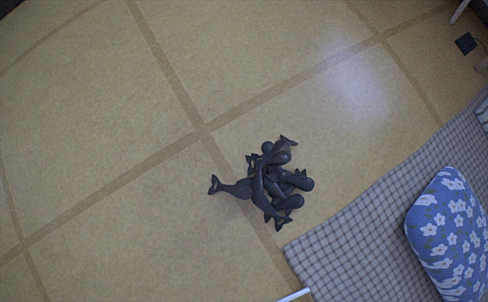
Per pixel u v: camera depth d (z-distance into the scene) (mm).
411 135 806
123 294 695
